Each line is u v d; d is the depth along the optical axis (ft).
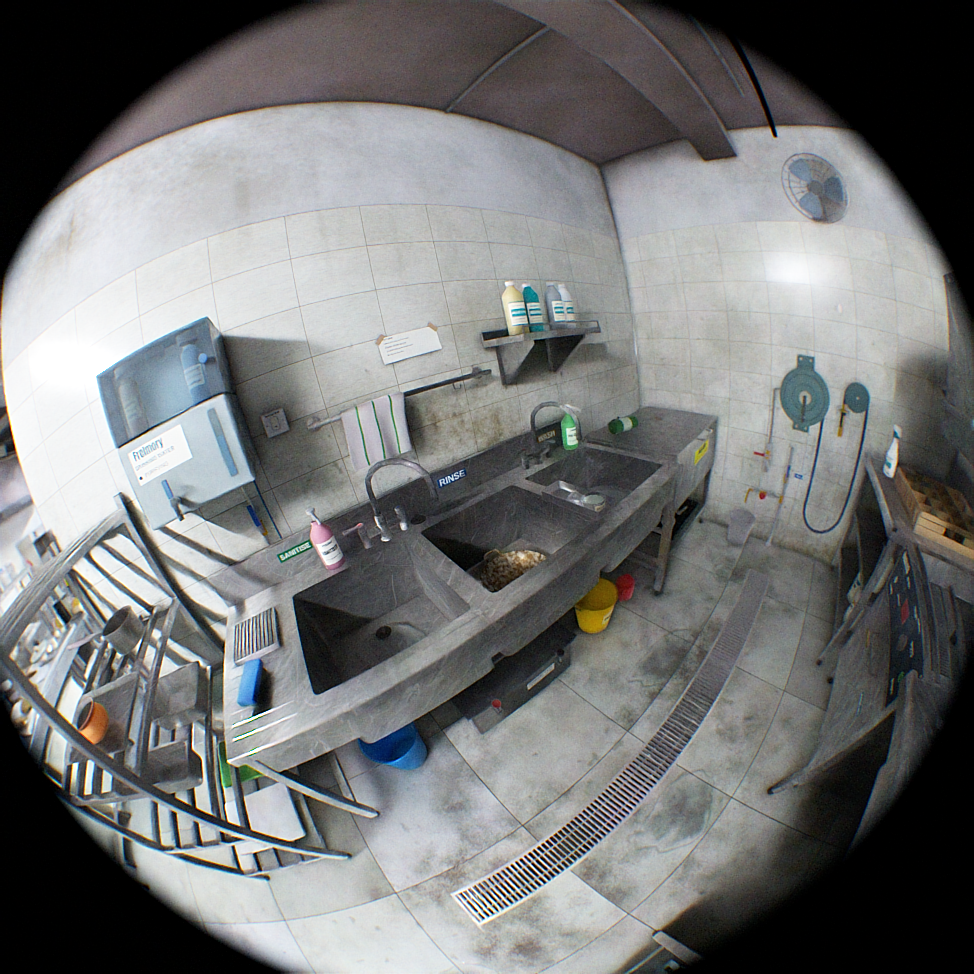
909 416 1.686
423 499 4.407
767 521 5.383
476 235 3.754
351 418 3.379
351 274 3.045
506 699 3.619
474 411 4.626
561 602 3.106
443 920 1.097
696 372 5.758
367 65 1.123
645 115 2.277
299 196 2.254
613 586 4.982
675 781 2.301
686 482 5.024
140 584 2.272
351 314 3.225
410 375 3.906
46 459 1.120
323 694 1.947
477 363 4.428
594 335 5.761
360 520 3.931
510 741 3.557
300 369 3.086
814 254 2.239
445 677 2.405
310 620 3.350
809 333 3.165
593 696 3.930
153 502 1.836
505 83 1.904
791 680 2.661
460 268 3.809
